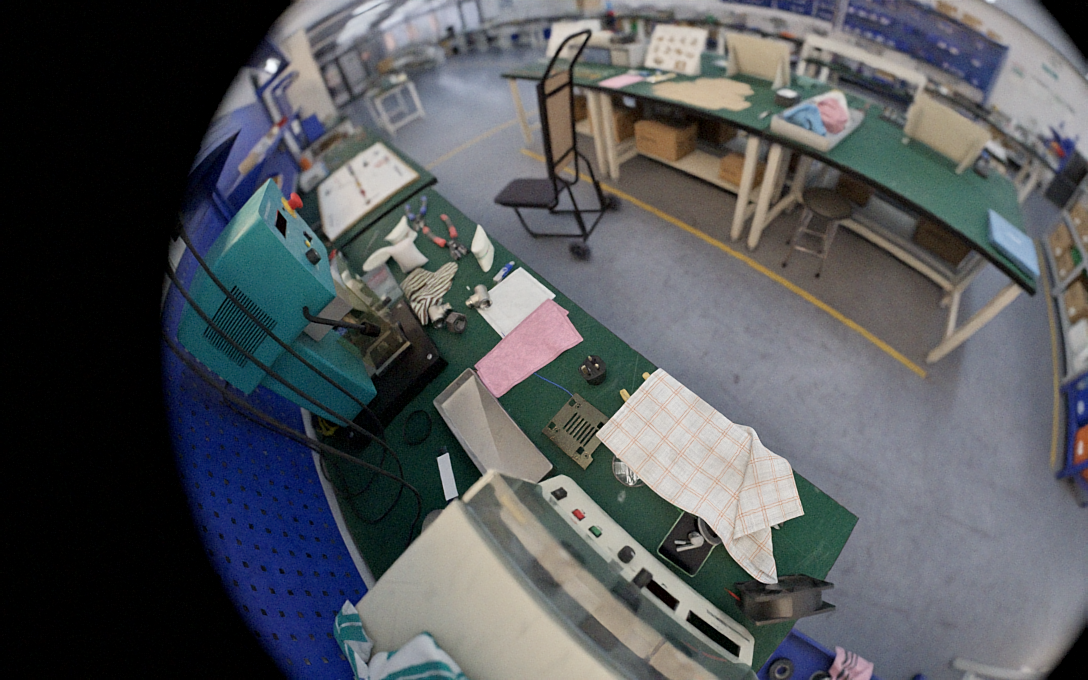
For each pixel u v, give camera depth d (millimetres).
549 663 199
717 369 1528
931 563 1009
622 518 502
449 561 240
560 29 2103
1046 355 1542
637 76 1762
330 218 1017
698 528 482
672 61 1759
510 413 596
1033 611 712
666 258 1912
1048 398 1367
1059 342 1601
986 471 1193
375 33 6453
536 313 718
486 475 300
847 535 474
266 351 288
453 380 631
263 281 250
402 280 793
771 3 4482
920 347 1586
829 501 508
